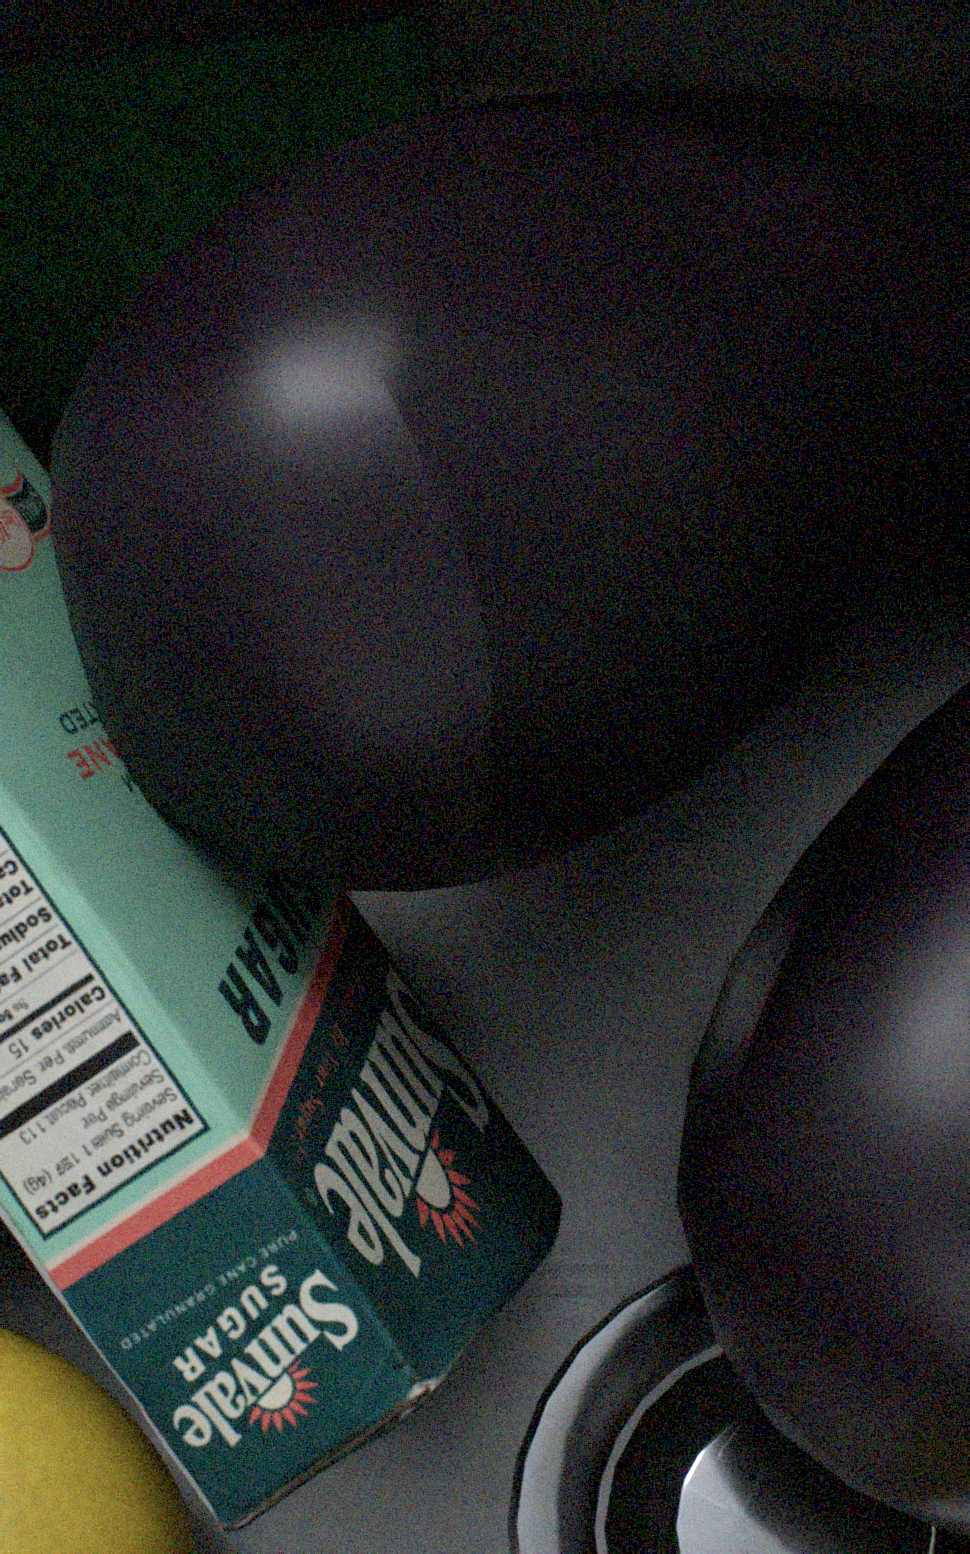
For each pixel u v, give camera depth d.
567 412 0.571
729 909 0.707
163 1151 0.588
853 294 0.615
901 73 0.744
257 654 0.572
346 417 0.564
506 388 0.568
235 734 0.581
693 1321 0.684
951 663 0.722
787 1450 0.676
